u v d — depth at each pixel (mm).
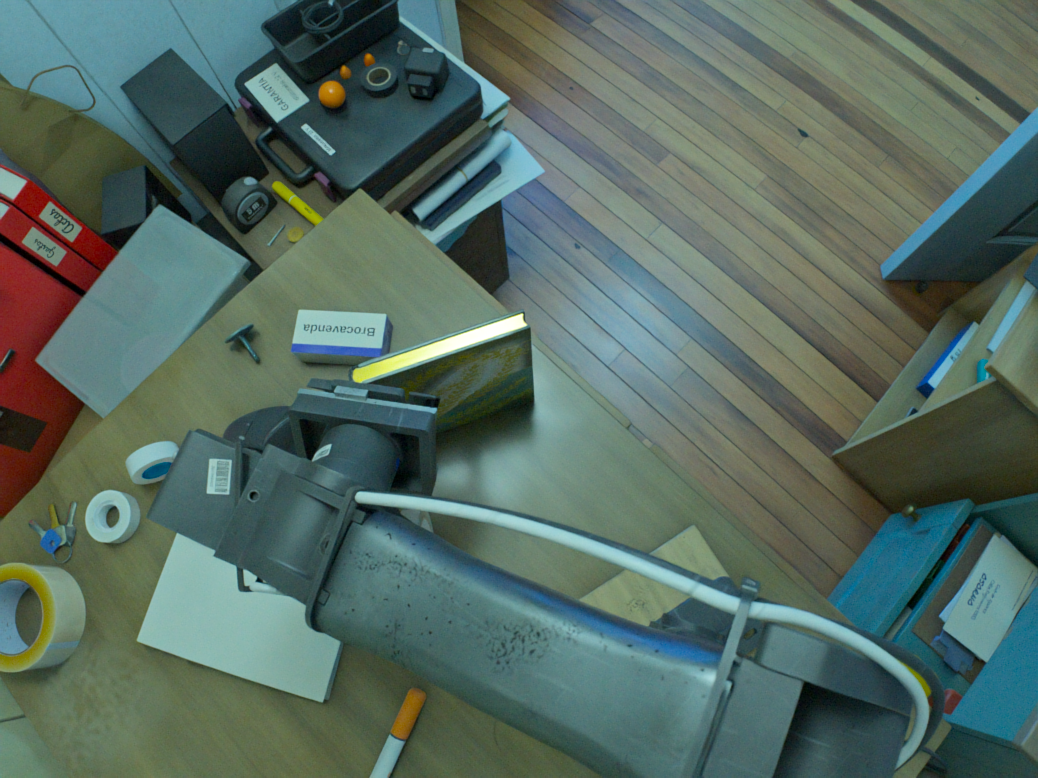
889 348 1491
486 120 1043
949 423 1005
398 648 249
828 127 1681
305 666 601
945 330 1431
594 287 1543
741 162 1646
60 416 859
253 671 597
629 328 1512
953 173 1639
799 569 1345
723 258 1563
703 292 1537
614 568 643
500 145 1053
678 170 1639
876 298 1530
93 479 673
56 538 646
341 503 282
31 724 594
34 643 575
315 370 708
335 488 300
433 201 1021
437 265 744
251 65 957
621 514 659
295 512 290
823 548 1357
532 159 1099
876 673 206
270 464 342
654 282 1546
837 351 1490
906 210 1603
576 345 1500
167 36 838
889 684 215
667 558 634
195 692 608
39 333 769
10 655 571
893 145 1665
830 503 1386
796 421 1442
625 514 659
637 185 1626
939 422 1025
